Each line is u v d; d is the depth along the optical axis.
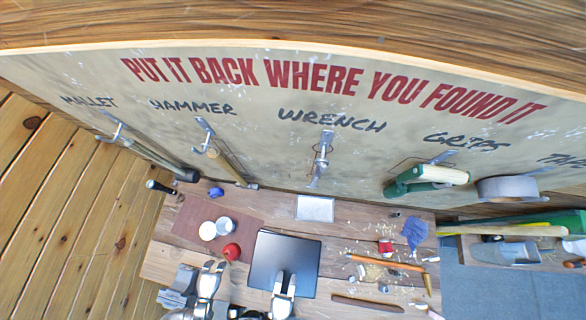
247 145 0.412
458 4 0.117
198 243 0.809
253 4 0.147
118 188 0.667
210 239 0.749
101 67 0.219
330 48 0.169
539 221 0.523
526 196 0.293
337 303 0.710
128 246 0.736
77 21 0.170
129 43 0.188
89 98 0.301
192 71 0.214
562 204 0.471
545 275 1.408
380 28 0.149
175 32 0.180
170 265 0.773
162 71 0.218
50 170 0.439
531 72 0.148
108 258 0.640
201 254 0.795
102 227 0.611
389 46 0.163
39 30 0.182
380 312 0.689
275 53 0.177
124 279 0.719
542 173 0.293
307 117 0.278
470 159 0.301
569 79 0.142
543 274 1.413
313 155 0.409
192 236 0.822
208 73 0.215
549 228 0.382
